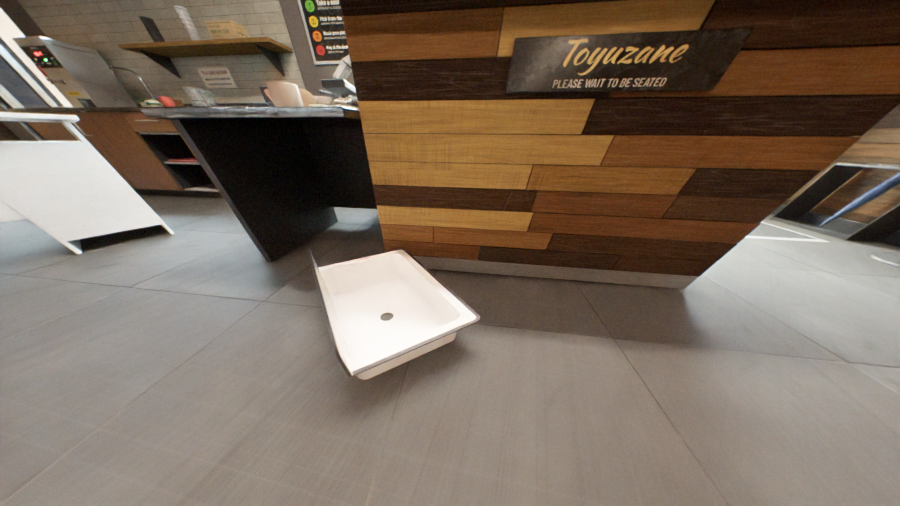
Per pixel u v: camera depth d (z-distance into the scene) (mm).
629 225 761
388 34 529
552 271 945
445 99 597
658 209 715
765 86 503
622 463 428
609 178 670
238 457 432
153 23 1659
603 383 567
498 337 695
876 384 570
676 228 745
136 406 511
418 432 471
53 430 468
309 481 402
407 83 585
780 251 1246
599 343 677
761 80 497
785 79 491
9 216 975
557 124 600
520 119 604
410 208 833
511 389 552
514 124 613
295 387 552
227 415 496
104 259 1111
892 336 710
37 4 1769
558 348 660
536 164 683
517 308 814
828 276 1020
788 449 449
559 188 709
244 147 898
